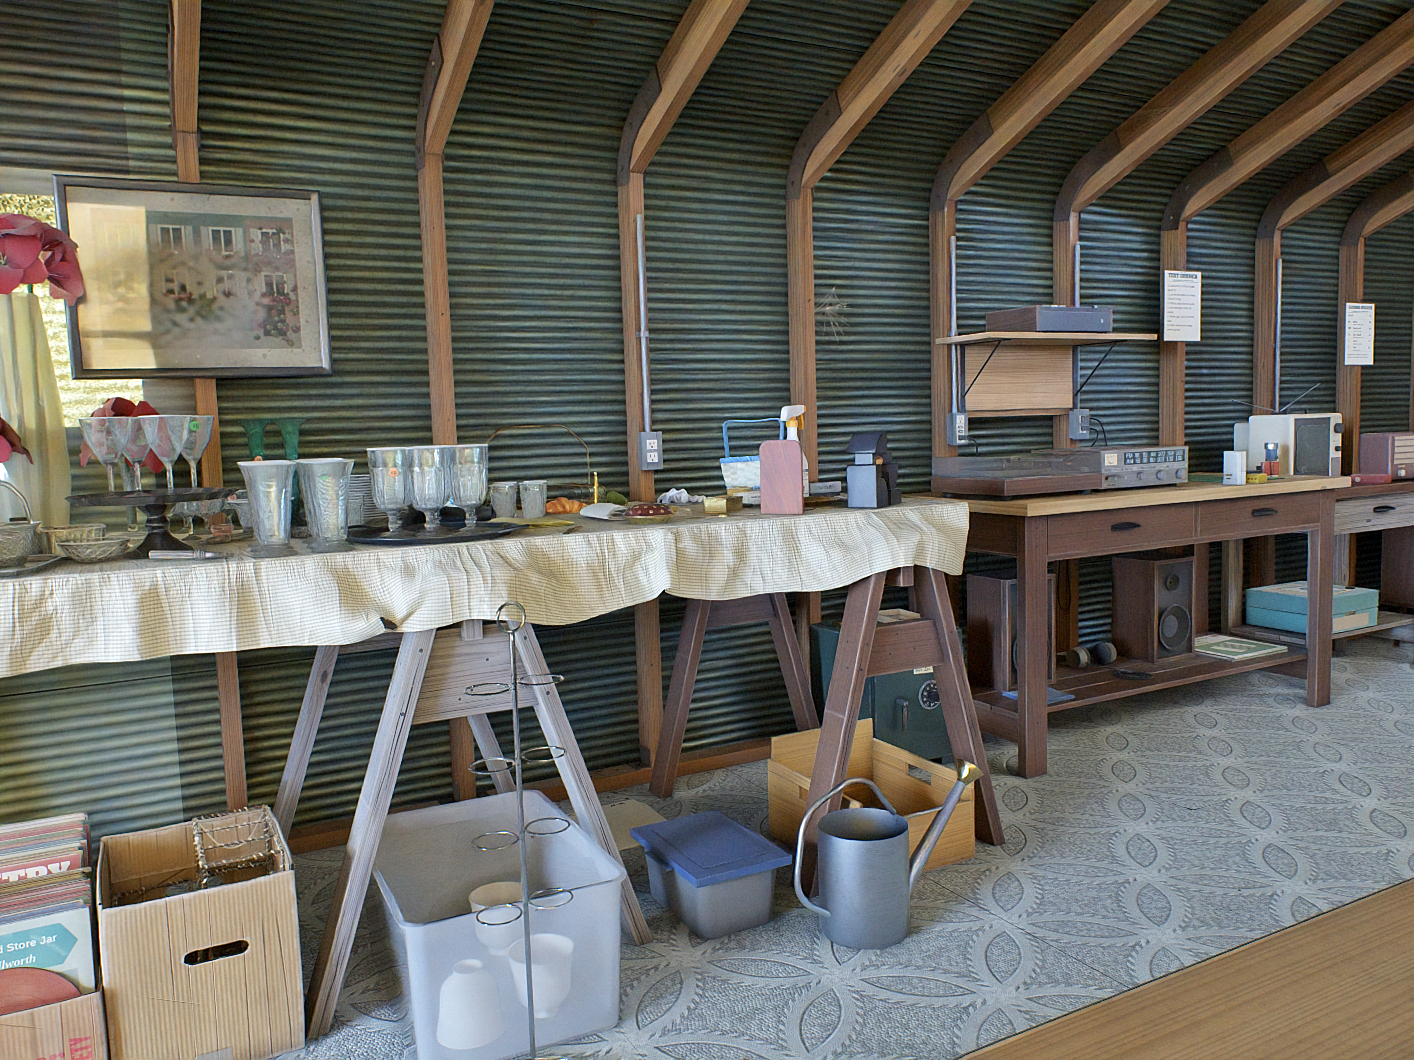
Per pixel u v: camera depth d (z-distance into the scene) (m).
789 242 3.629
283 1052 1.988
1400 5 3.548
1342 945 0.777
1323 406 5.109
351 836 2.118
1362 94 3.756
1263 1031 0.673
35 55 2.540
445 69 2.735
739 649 3.678
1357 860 2.688
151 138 2.734
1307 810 3.030
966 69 3.383
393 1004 2.154
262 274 2.787
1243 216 4.704
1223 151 4.211
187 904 1.889
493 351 3.202
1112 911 2.456
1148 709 4.105
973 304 4.052
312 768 3.039
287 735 3.002
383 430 3.067
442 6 2.689
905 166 3.792
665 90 3.012
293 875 1.975
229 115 2.796
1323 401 5.113
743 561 2.526
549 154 3.220
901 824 2.424
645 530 2.399
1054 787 3.282
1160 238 4.501
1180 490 3.565
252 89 2.784
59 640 1.885
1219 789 3.219
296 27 2.649
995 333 3.597
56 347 2.677
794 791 2.846
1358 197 4.942
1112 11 3.152
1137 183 4.313
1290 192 4.622
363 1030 2.063
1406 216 5.213
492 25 2.784
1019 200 4.106
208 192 2.702
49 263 2.491
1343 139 4.383
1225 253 4.702
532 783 3.332
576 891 2.652
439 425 3.051
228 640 1.982
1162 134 3.745
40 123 2.622
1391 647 5.014
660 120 3.054
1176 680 3.727
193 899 1.893
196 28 2.389
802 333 3.602
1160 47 3.491
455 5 2.620
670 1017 2.074
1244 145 4.139
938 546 2.660
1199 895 2.523
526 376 3.250
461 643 2.154
